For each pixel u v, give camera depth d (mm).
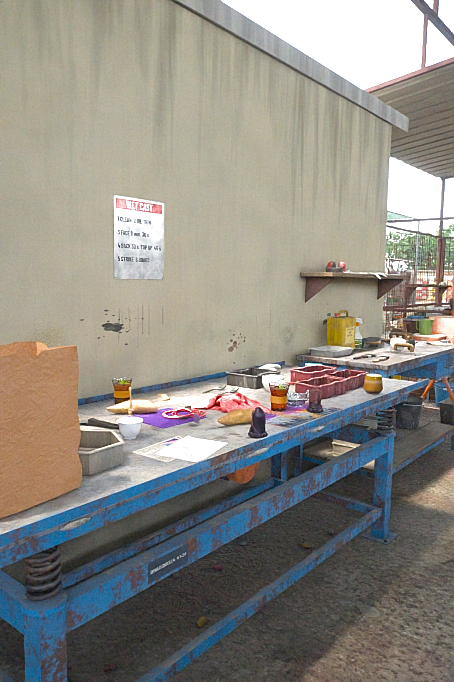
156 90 2485
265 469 3446
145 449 1664
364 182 4149
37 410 1226
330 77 3599
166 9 2488
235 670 1853
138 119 2419
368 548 2720
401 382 2864
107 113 2290
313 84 3485
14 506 1194
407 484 3595
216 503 2825
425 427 4266
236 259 3038
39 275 2112
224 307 2994
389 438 2749
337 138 3778
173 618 2134
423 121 5830
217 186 2863
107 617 2134
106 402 2299
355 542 2781
